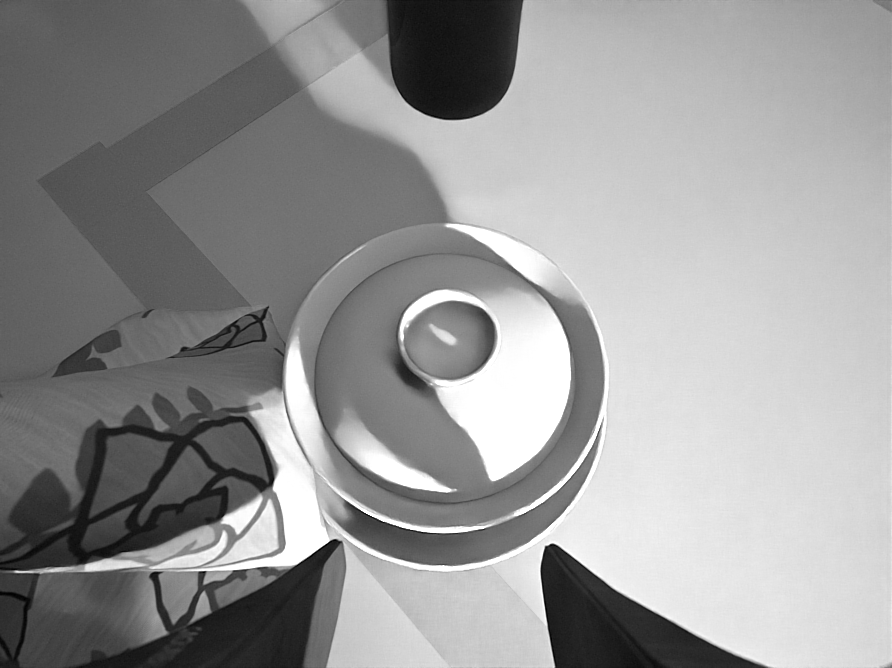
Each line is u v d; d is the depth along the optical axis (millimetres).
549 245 250
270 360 189
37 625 192
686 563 205
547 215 255
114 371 145
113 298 237
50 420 111
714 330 237
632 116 276
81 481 112
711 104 279
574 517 210
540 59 287
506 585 201
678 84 283
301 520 169
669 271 246
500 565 203
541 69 285
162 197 254
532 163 265
